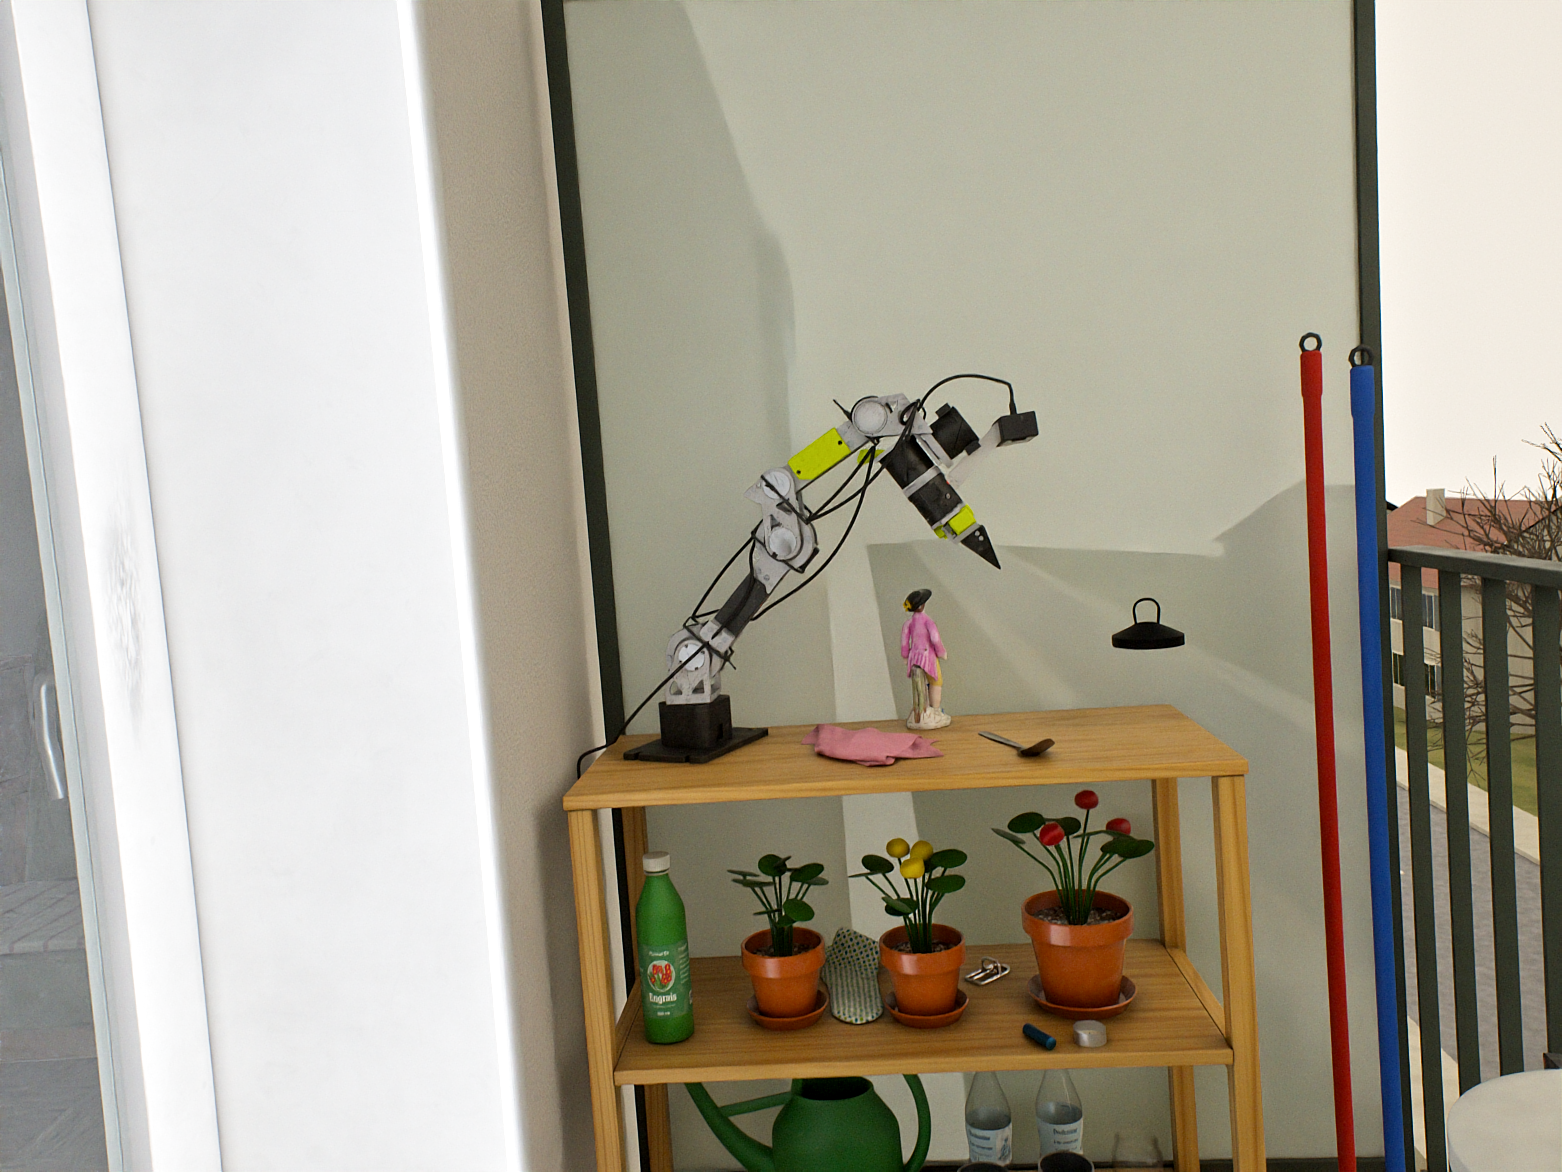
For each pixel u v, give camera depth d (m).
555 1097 1.525
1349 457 1.746
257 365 1.231
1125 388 1.758
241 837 1.275
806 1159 1.722
